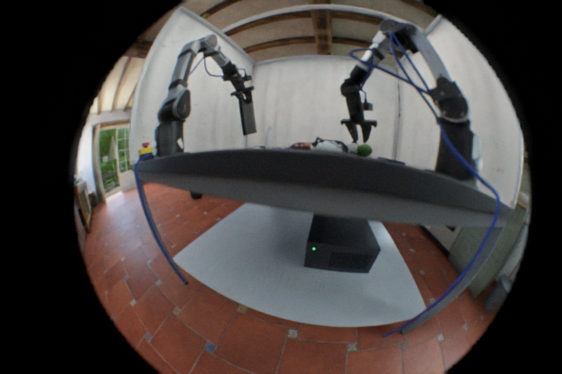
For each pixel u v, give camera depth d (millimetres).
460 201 88
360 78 266
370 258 545
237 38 862
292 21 673
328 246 562
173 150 213
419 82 452
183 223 1150
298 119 1081
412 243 1098
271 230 939
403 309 334
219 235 796
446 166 124
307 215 1205
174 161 150
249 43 1057
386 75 741
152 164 173
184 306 382
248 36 879
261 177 128
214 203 1762
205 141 716
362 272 587
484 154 147
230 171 133
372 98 866
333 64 817
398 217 124
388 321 303
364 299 437
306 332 429
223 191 157
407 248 1034
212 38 137
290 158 116
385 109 885
